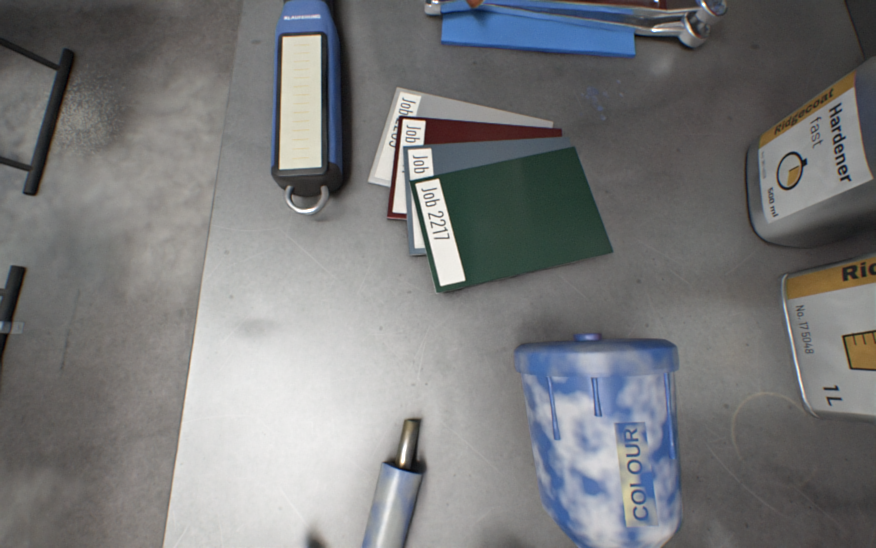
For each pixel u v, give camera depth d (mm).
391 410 281
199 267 1253
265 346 291
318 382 285
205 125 1385
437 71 356
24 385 1154
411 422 266
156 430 1128
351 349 291
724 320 301
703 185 330
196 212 1301
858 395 248
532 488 269
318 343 292
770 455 277
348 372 287
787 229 290
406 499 243
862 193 239
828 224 269
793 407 286
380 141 333
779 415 284
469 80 354
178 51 1463
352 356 290
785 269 312
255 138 335
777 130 303
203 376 285
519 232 304
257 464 271
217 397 281
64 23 1488
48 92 1410
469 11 367
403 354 291
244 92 347
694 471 274
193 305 1222
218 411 279
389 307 300
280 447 274
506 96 350
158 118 1389
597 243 303
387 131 336
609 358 198
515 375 288
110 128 1376
